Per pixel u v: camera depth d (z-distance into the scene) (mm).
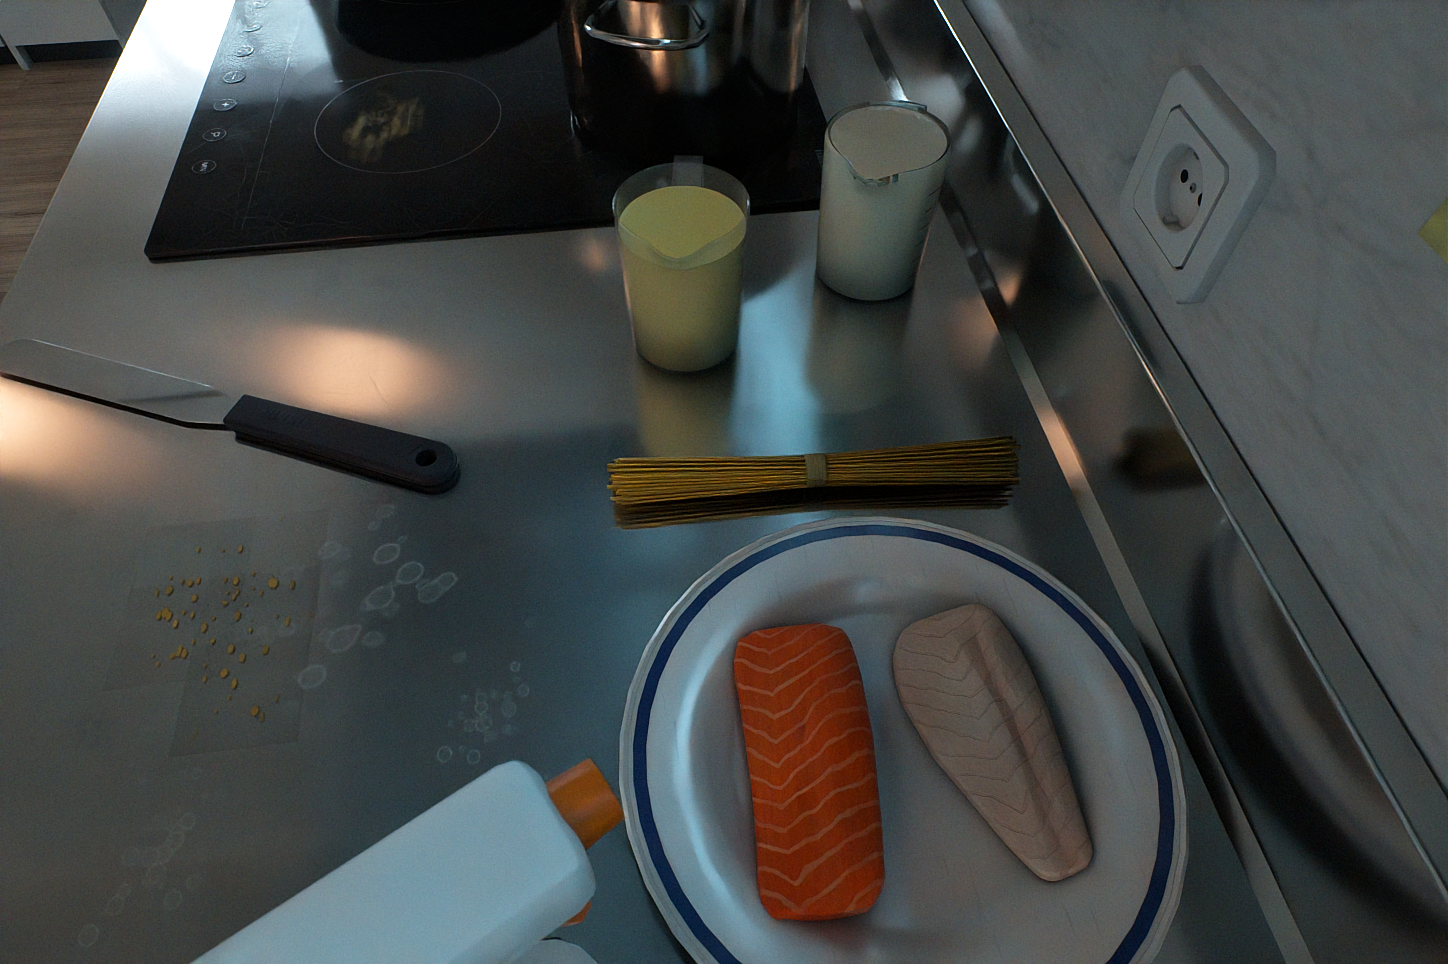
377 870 158
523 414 566
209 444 549
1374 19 328
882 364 596
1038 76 584
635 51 641
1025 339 592
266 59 802
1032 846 399
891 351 603
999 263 620
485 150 724
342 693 456
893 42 788
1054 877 392
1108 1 496
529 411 568
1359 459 358
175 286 633
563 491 532
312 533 512
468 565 501
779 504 528
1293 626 373
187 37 833
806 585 476
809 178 707
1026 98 604
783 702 429
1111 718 433
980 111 623
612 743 442
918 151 558
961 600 474
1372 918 346
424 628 478
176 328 608
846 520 495
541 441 554
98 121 751
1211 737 437
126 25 2380
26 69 2389
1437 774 337
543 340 605
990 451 525
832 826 392
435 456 539
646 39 595
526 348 601
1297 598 379
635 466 515
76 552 503
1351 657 364
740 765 430
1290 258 382
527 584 494
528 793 167
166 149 729
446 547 508
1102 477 513
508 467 542
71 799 423
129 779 429
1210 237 417
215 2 872
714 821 404
